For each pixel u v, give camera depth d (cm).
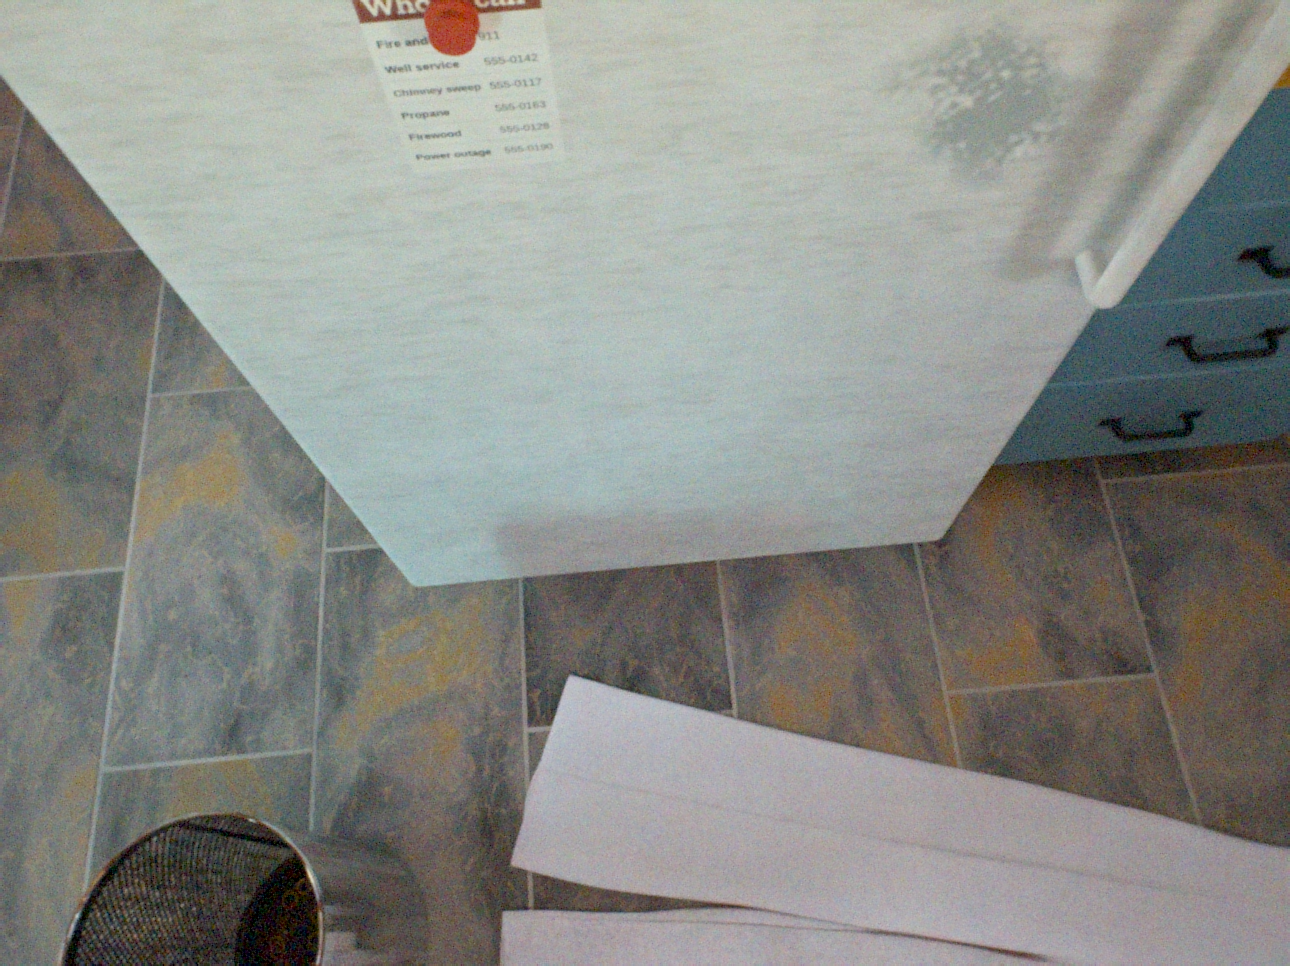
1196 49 63.1
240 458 166.7
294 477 165.0
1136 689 147.5
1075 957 133.2
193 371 173.4
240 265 74.5
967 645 150.7
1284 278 102.9
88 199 188.6
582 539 132.1
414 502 116.6
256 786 146.0
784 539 138.6
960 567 155.5
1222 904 135.4
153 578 158.9
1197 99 67.1
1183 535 156.4
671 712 147.6
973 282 84.6
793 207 73.6
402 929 124.2
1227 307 113.4
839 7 57.7
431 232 72.8
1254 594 152.5
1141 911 135.4
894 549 157.0
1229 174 92.0
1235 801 141.1
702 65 60.8
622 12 56.8
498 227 72.9
